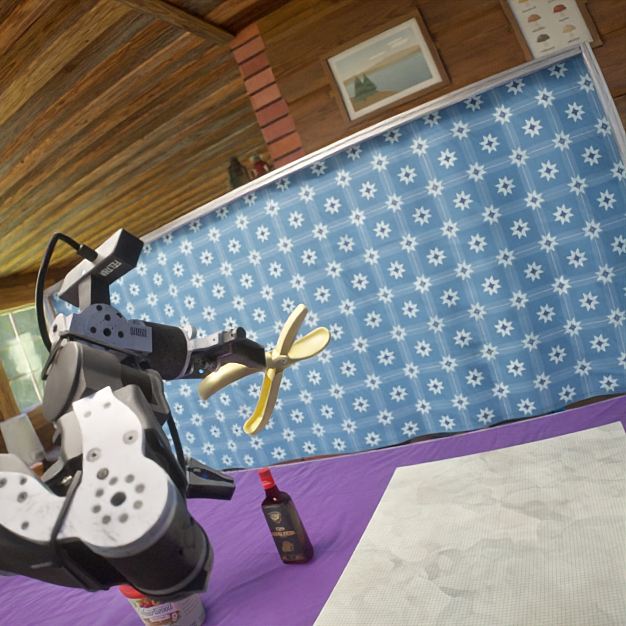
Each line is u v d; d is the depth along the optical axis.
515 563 0.569
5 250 3.689
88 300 0.432
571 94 0.848
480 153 0.947
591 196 0.867
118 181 3.227
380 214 1.054
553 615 0.451
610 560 0.492
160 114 2.421
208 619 0.671
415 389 1.114
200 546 0.275
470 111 0.940
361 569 0.690
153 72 1.940
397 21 1.607
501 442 0.933
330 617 0.598
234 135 3.185
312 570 0.731
